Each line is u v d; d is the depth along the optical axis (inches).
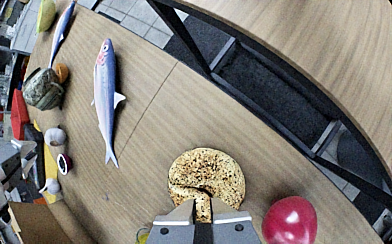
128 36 9.90
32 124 15.44
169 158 9.16
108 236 11.50
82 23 11.81
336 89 6.08
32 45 41.19
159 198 9.49
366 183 12.76
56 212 11.62
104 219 11.41
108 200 10.99
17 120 19.11
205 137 8.49
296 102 37.01
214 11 7.79
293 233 4.67
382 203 8.19
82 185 12.05
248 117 7.81
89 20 11.44
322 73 6.29
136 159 9.87
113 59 9.16
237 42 39.70
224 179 6.71
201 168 7.10
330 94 6.32
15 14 29.14
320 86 6.58
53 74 10.55
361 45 5.25
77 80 11.75
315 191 6.74
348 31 5.47
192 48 23.13
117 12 54.17
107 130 9.87
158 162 9.39
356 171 24.19
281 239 4.88
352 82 5.71
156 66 9.24
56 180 13.30
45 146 14.40
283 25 6.74
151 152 9.50
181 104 8.83
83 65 11.48
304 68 6.58
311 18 6.19
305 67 6.56
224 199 6.74
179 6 9.74
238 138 7.99
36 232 6.87
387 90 4.75
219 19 8.15
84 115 11.43
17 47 34.39
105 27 10.67
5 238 25.26
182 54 45.84
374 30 4.64
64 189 13.41
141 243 8.08
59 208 12.33
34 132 13.51
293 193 7.14
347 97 5.87
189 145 8.77
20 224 5.71
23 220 6.38
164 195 9.37
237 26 7.62
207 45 43.49
